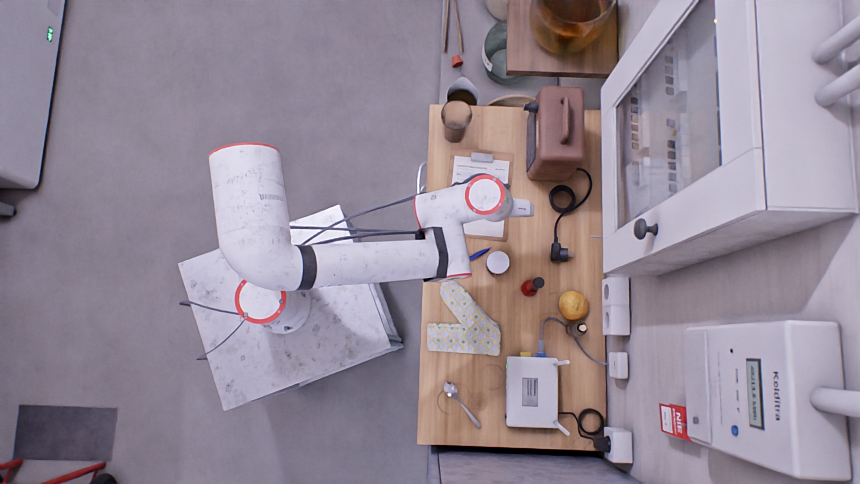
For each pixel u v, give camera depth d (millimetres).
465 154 1578
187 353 2334
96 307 2365
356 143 2475
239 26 2562
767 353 687
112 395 2309
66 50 2545
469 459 1393
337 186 2445
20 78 2282
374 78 2522
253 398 1482
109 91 2514
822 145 645
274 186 957
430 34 2554
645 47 991
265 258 927
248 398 1482
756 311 824
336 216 1558
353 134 2481
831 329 652
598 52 1489
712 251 891
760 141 645
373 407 2299
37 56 2374
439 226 1164
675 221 843
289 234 970
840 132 647
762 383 695
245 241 916
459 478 1186
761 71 659
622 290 1338
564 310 1488
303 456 2270
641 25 1333
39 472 2263
